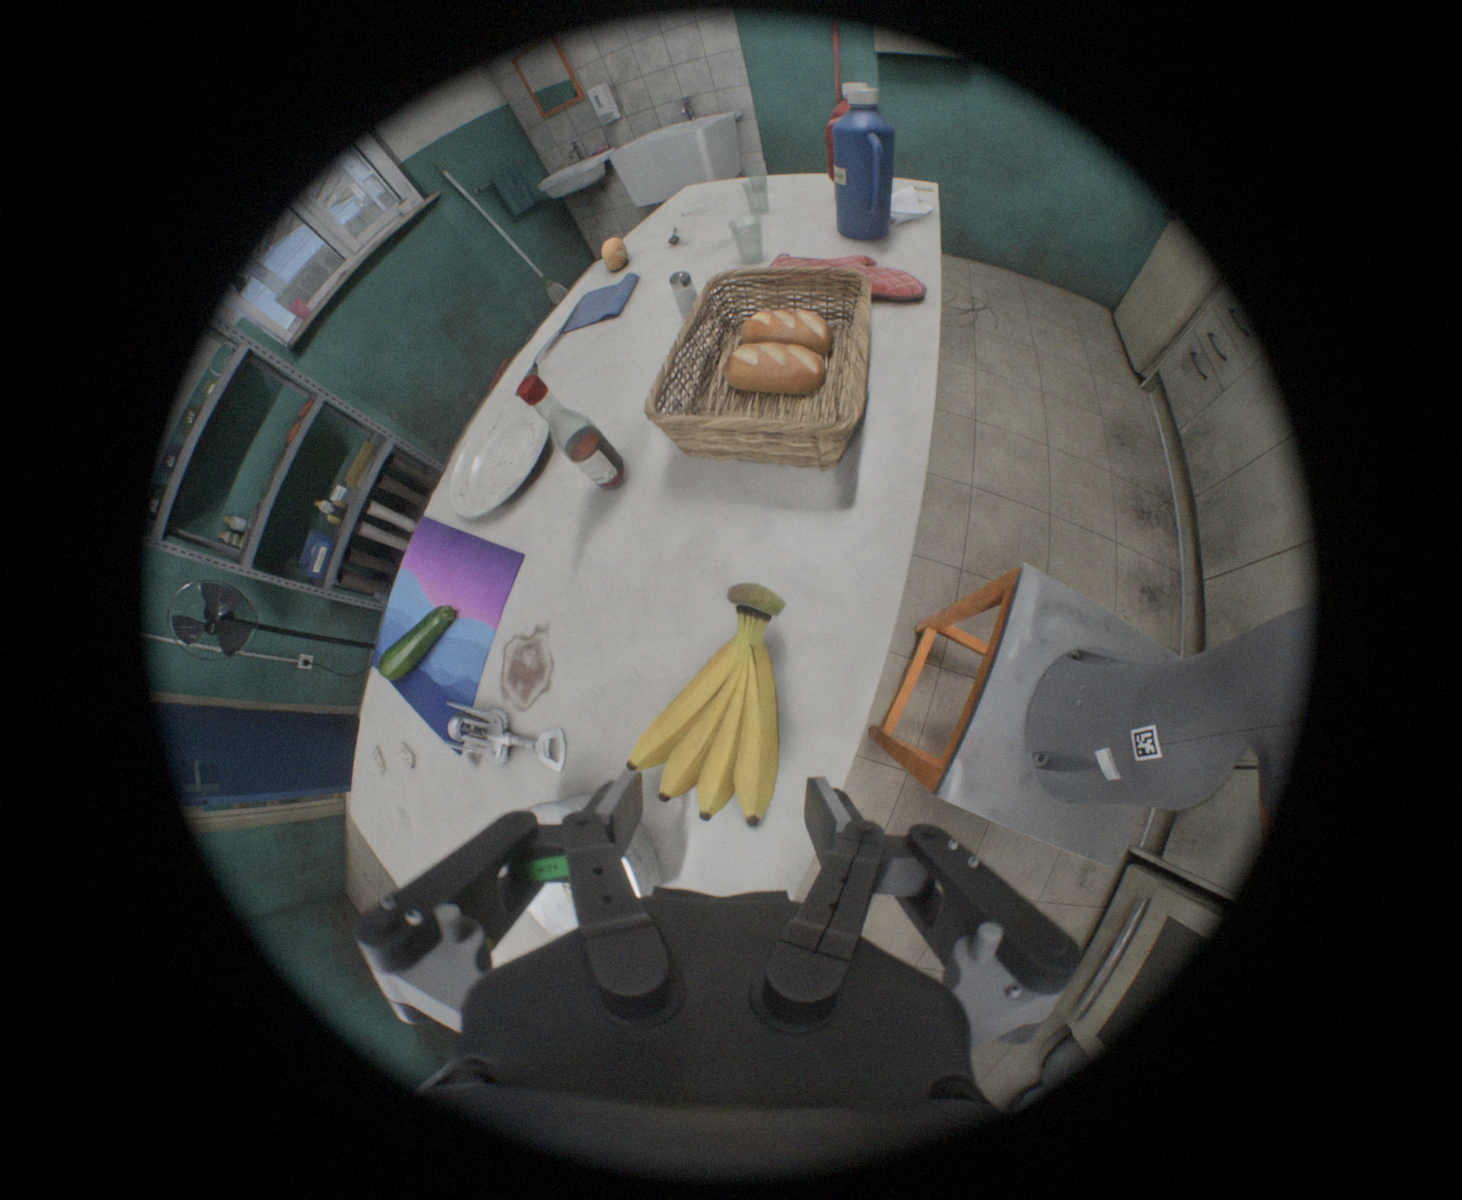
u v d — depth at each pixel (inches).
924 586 39.40
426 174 28.75
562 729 13.65
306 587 38.16
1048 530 36.75
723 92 29.98
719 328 15.73
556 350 20.99
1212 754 4.87
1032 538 37.14
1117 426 36.31
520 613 15.61
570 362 19.99
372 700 17.58
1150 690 8.17
